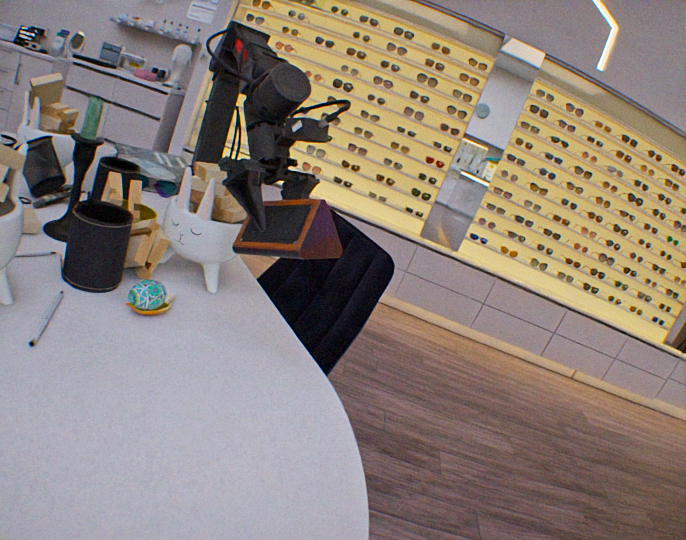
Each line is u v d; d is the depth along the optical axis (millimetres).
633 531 1539
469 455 1767
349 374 2059
